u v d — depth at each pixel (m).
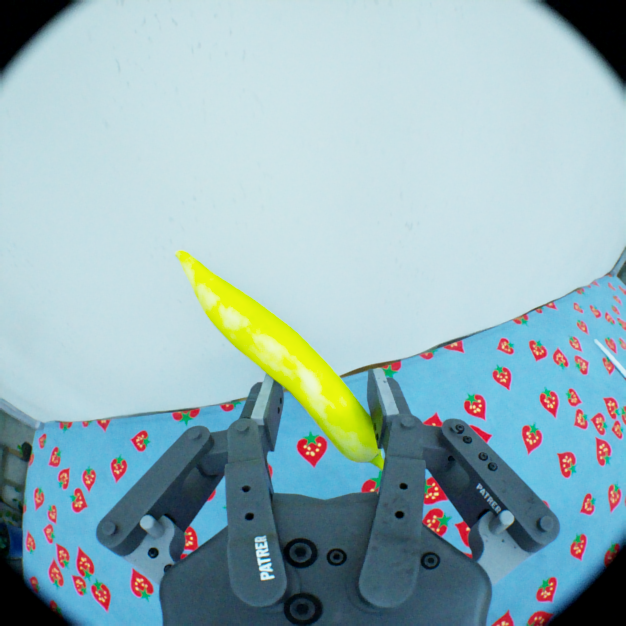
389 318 0.301
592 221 0.241
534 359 0.336
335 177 0.162
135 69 0.072
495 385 0.324
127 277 0.178
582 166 0.162
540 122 0.125
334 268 0.225
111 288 0.179
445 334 0.377
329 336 0.297
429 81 0.109
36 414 0.307
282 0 0.064
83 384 0.266
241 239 0.178
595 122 0.109
